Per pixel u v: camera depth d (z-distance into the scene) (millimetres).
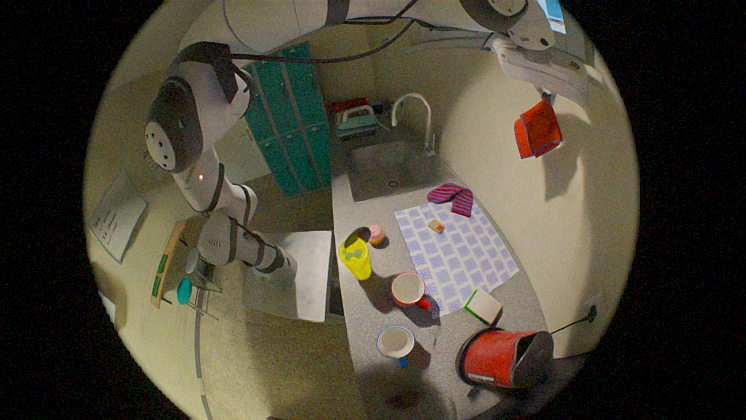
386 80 1293
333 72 1533
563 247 182
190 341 542
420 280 346
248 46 83
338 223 616
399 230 554
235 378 491
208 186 216
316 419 335
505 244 418
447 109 644
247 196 377
